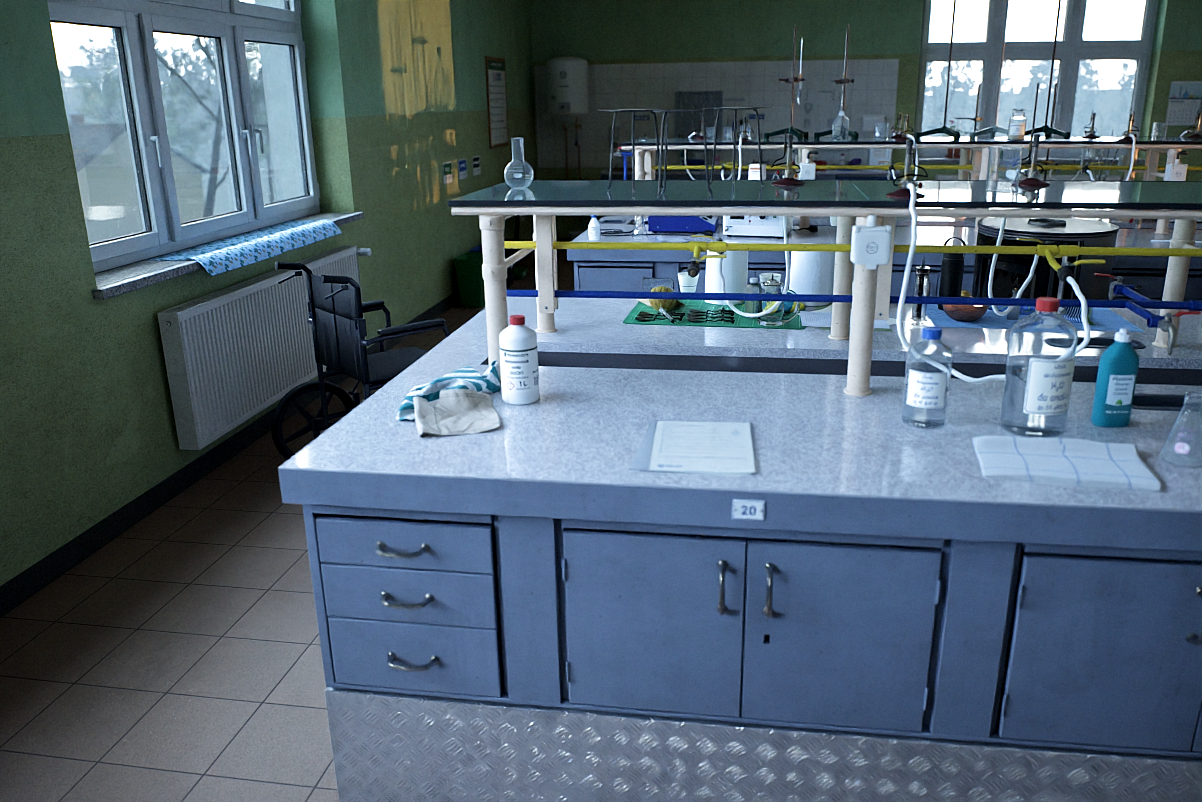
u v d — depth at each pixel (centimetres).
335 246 545.7
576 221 1045.4
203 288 415.3
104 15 372.5
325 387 423.1
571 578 192.7
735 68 969.2
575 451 198.8
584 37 983.6
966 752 190.8
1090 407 220.8
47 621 302.6
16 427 310.2
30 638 292.9
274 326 454.4
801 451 196.6
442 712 208.6
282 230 490.9
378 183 604.4
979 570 178.1
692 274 238.1
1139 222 519.1
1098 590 175.6
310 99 551.9
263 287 442.7
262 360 445.1
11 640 291.8
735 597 188.1
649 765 204.1
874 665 187.9
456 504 188.8
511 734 207.4
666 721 199.9
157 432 386.1
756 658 191.7
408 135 653.2
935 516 173.6
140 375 373.9
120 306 360.4
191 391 388.7
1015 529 171.9
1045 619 179.1
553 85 963.5
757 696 194.4
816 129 973.2
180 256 412.4
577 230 1048.4
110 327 355.1
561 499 184.7
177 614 306.2
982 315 302.7
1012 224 387.4
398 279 644.6
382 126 607.4
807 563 183.3
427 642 203.3
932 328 205.5
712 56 969.4
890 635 185.3
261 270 464.2
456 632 201.3
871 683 189.3
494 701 205.4
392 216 629.9
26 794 225.4
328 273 510.8
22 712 256.5
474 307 755.0
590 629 195.8
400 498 190.4
